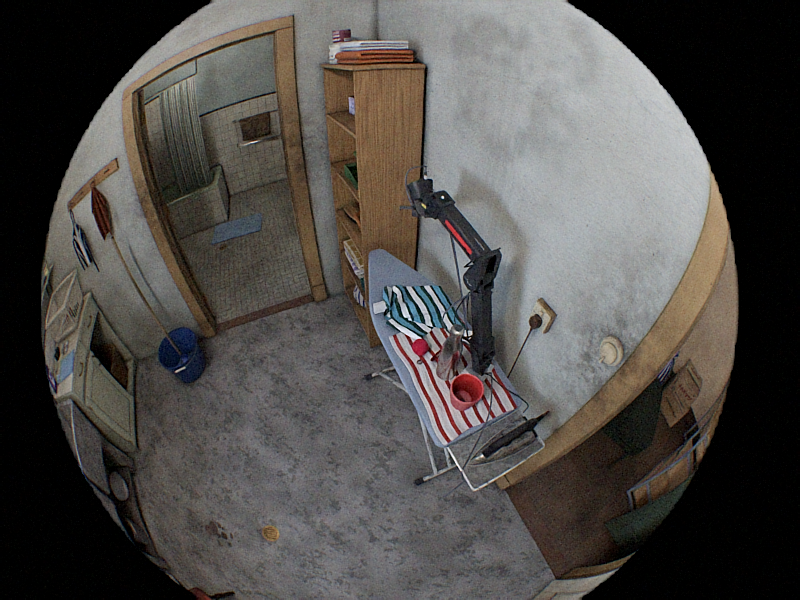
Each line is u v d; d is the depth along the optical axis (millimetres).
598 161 556
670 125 278
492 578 1104
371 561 1242
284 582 1080
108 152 930
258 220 3334
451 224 868
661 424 1584
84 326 1230
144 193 1277
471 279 872
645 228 493
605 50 314
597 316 723
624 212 540
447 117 1065
